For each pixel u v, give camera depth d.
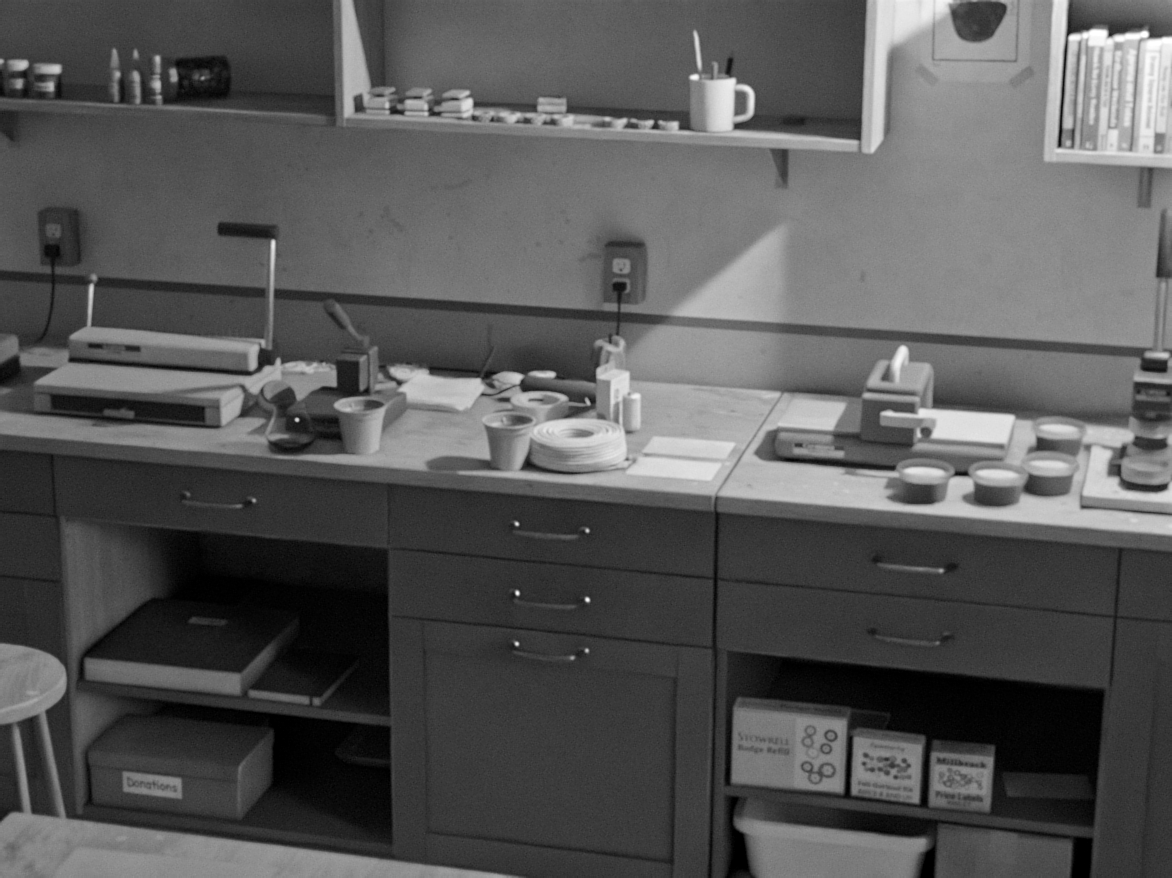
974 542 4.121
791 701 4.762
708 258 4.787
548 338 4.923
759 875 4.471
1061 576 4.098
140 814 4.744
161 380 4.652
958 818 4.295
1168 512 4.089
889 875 4.398
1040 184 4.576
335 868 2.955
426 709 4.498
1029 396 4.696
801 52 4.624
